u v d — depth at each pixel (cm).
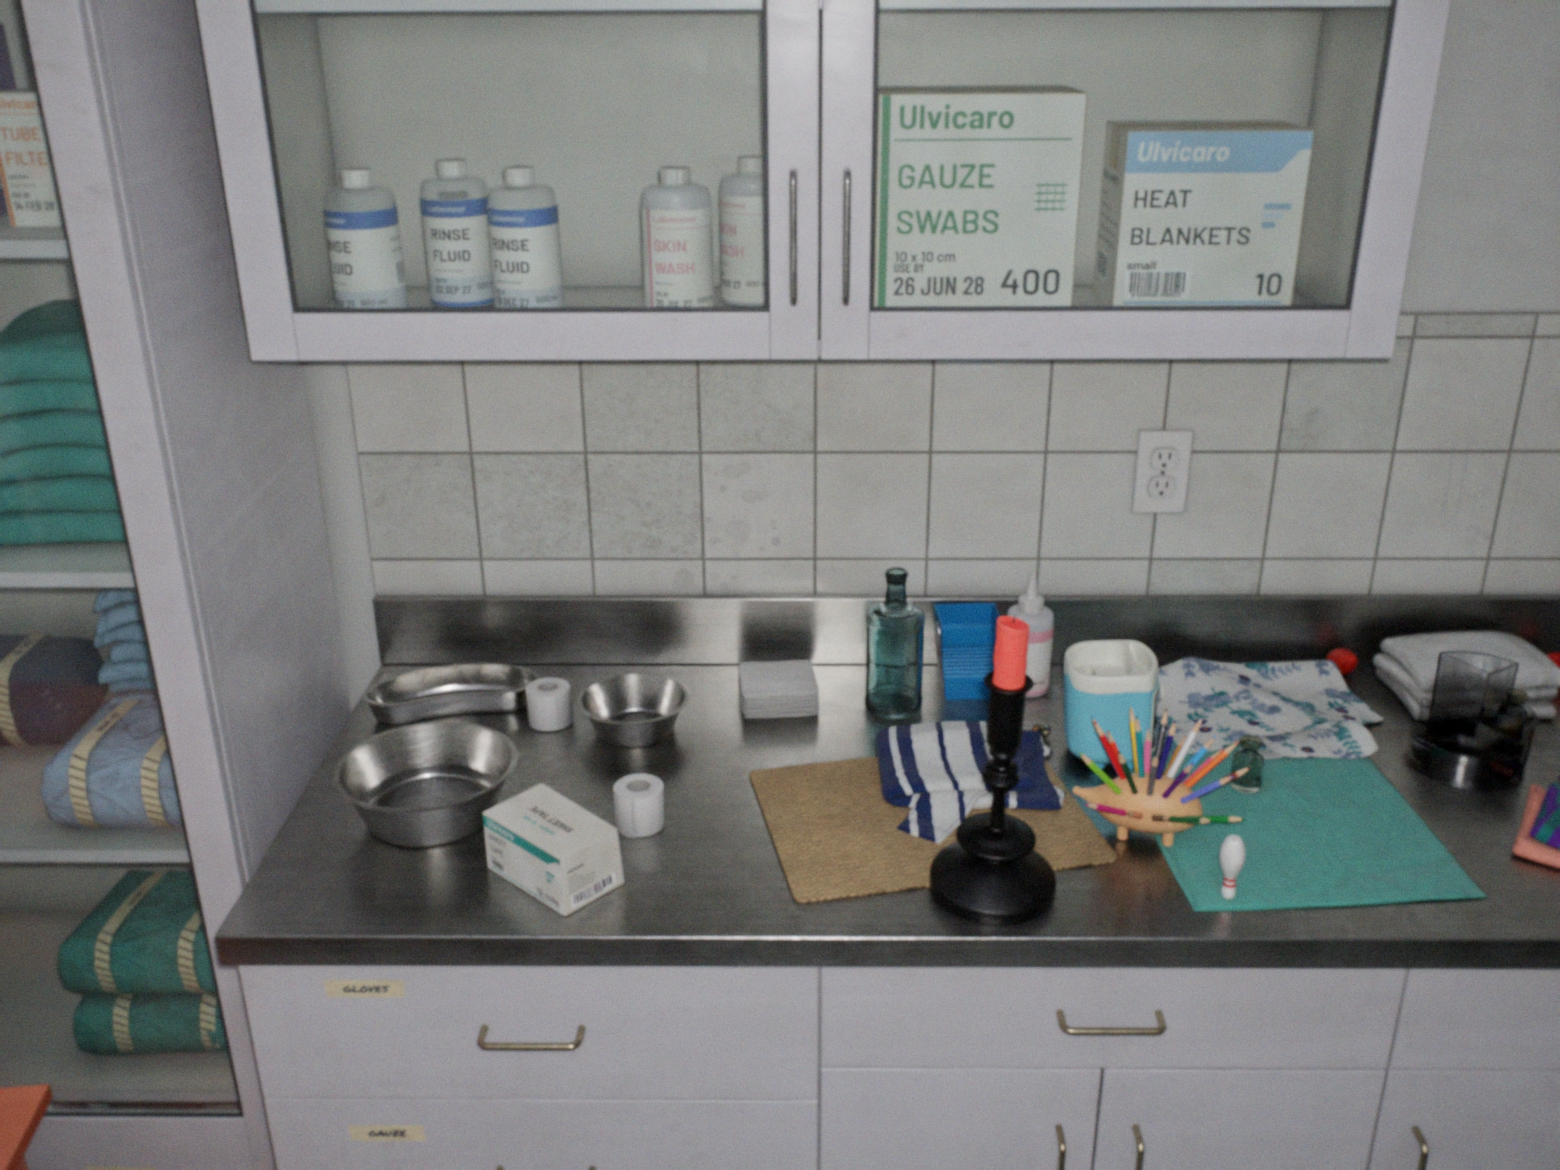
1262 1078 151.2
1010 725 138.6
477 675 190.6
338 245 146.3
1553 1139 154.1
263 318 148.7
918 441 186.5
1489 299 179.2
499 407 185.3
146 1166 180.4
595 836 146.1
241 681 163.5
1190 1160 155.8
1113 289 147.2
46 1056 174.5
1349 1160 155.6
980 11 136.9
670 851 155.6
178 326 147.0
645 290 147.8
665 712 183.8
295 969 147.0
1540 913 144.6
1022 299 147.7
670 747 176.7
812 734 179.5
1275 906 145.8
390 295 148.3
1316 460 187.0
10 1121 141.7
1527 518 189.8
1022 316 147.7
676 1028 149.5
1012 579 194.1
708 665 197.7
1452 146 172.0
